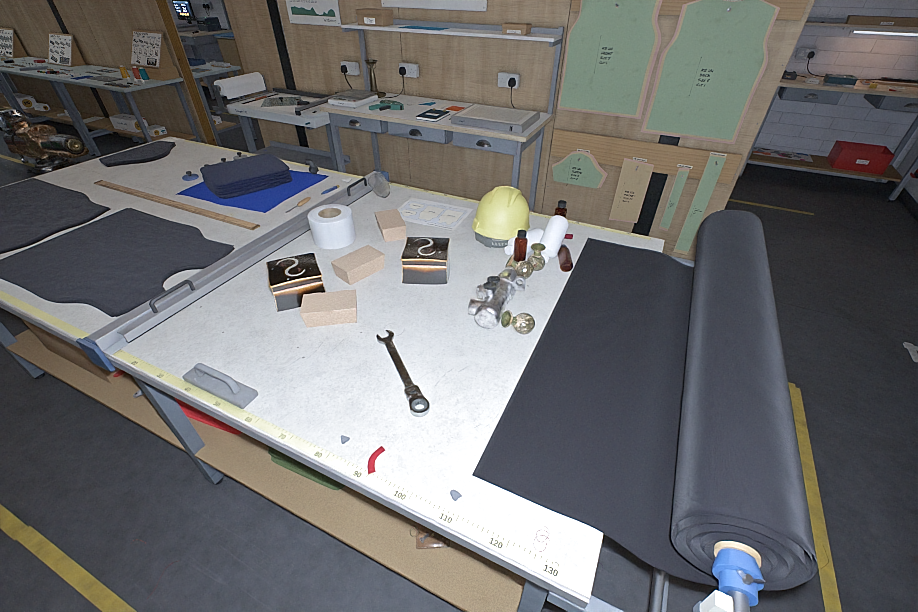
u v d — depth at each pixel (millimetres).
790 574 599
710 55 2280
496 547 738
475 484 829
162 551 1544
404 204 1810
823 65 4013
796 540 559
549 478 838
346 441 896
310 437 909
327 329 1181
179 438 1535
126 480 1756
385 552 1324
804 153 4451
